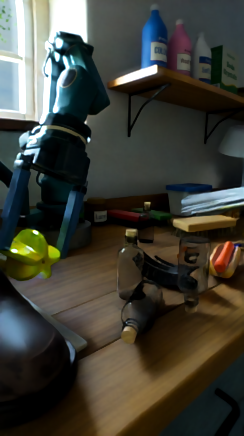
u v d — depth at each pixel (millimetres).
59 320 333
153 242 662
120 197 978
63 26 887
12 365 183
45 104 555
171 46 887
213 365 272
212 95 932
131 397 221
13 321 224
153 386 233
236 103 1043
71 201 379
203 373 259
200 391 263
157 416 217
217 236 716
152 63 807
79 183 372
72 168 328
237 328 318
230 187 1477
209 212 800
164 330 315
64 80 355
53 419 199
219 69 1038
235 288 423
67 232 369
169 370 252
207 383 270
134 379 241
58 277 456
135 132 985
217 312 354
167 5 989
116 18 851
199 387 260
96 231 761
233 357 305
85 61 415
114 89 878
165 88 858
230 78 1084
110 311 354
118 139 938
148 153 1046
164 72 722
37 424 195
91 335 305
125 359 267
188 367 256
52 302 375
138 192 1044
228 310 359
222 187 1426
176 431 310
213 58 1049
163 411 222
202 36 967
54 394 188
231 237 716
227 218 729
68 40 450
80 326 321
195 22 1109
